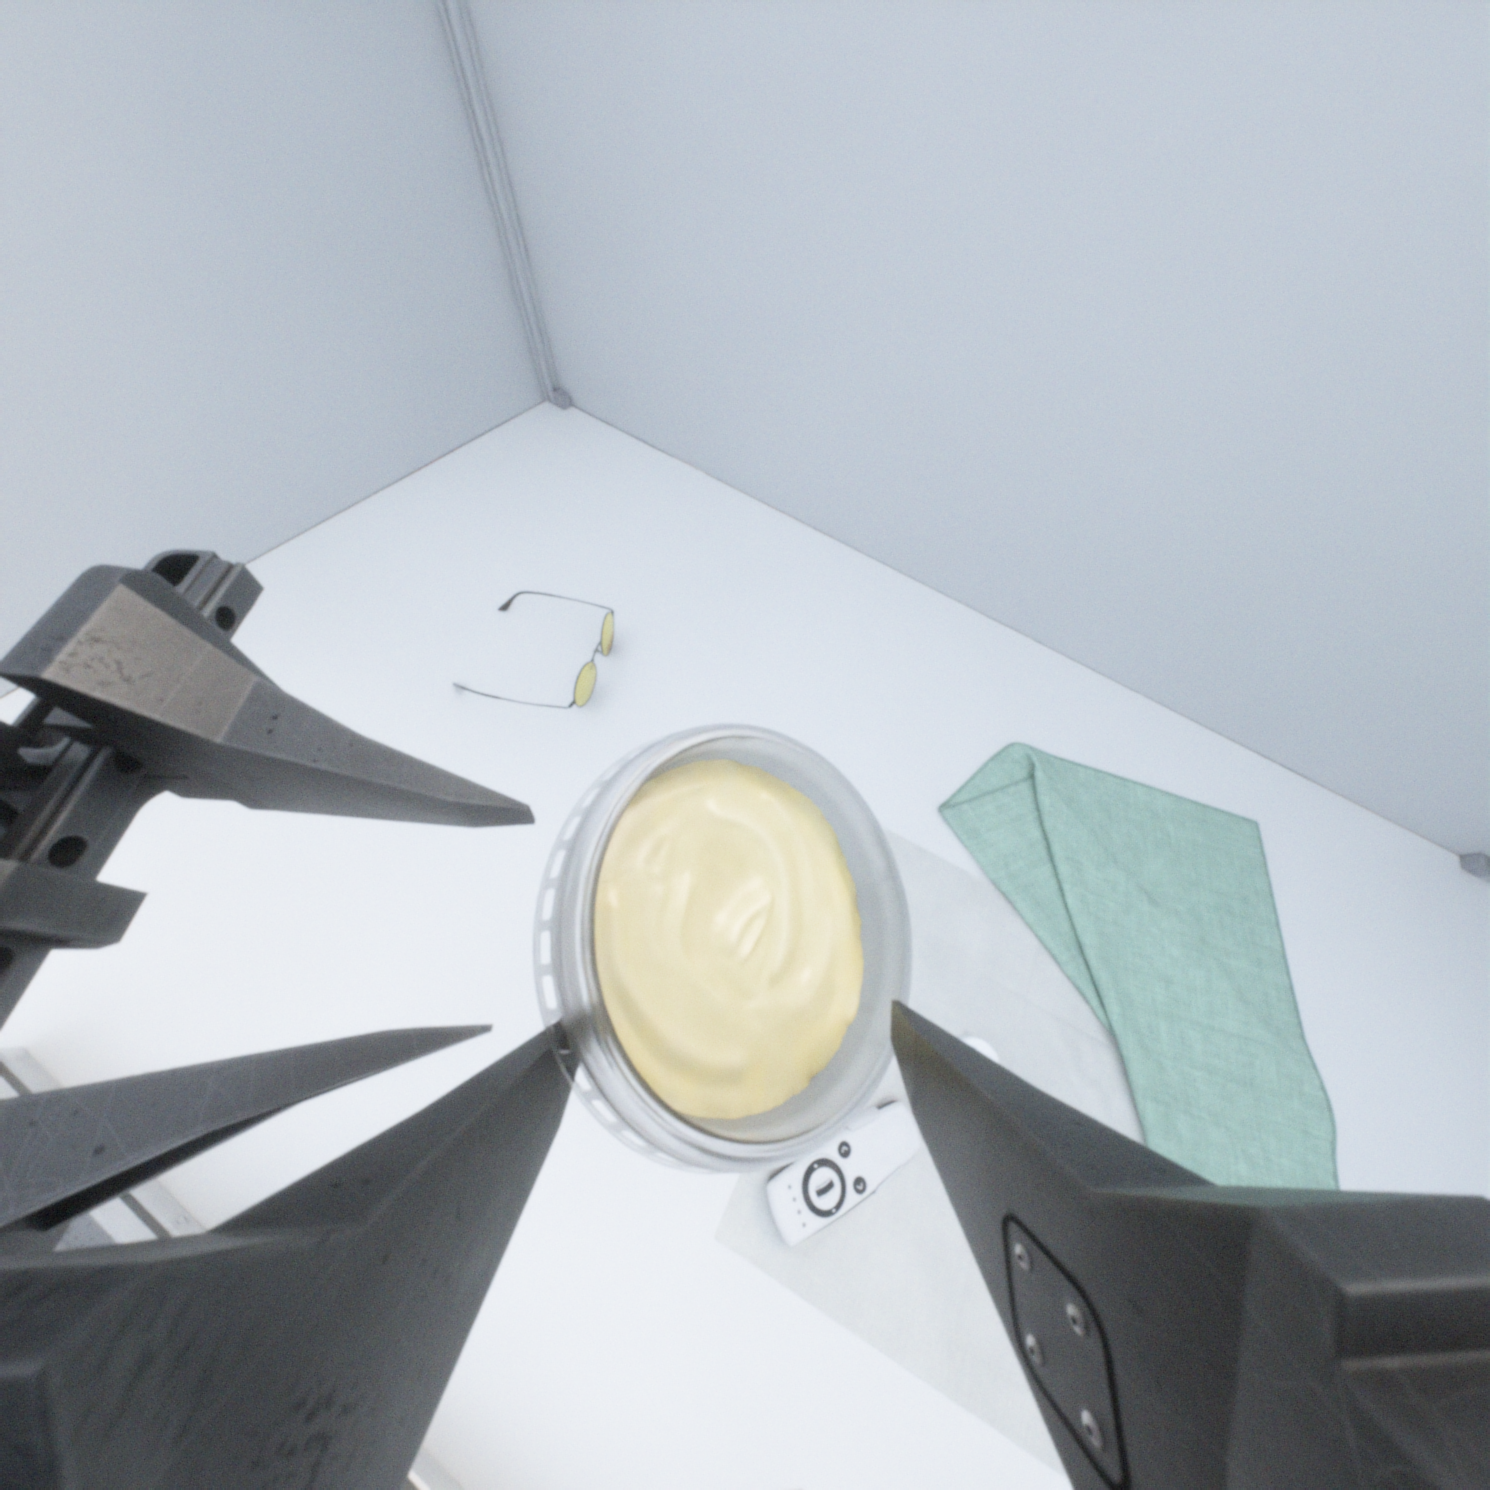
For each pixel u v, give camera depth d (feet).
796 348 1.699
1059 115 1.067
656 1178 1.102
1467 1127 1.354
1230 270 1.100
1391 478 1.202
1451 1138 1.336
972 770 1.712
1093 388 1.369
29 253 1.127
